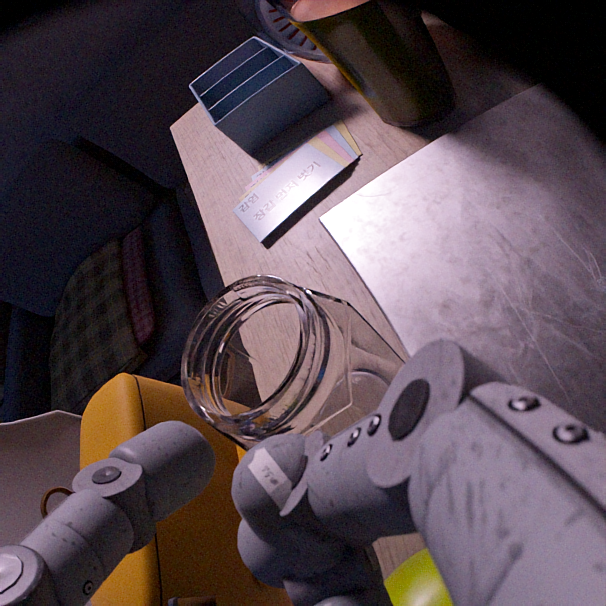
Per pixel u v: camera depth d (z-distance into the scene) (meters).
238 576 0.394
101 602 0.353
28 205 0.934
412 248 0.199
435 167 0.191
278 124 0.298
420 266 0.195
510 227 0.162
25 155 1.035
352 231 0.225
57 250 1.104
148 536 0.117
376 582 0.097
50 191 0.919
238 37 0.619
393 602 0.144
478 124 0.171
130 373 0.991
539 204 0.150
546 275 0.150
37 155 0.832
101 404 0.398
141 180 1.126
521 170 0.156
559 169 0.140
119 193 1.001
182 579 0.347
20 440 0.566
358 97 0.258
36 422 0.587
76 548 0.092
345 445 0.070
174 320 0.960
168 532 0.352
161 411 0.394
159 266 1.028
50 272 1.167
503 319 0.165
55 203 0.955
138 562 0.327
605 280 0.129
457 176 0.182
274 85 0.259
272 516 0.094
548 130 0.140
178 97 0.758
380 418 0.060
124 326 0.962
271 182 0.296
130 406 0.371
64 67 0.787
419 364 0.054
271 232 0.288
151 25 0.727
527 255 0.156
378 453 0.056
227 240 0.325
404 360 0.217
